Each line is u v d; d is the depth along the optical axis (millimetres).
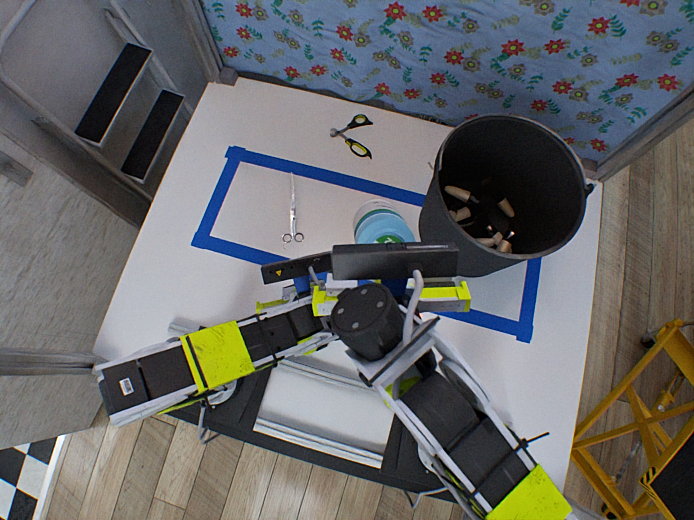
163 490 1425
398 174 987
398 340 343
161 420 1500
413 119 1032
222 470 1451
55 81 987
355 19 784
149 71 1308
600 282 1658
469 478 317
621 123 836
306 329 536
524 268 921
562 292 905
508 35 708
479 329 882
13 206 792
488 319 888
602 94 769
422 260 371
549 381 849
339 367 859
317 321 550
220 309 893
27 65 881
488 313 892
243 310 893
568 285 910
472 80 854
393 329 325
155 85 1442
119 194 1431
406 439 780
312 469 1456
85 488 1418
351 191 974
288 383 849
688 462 877
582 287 909
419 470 763
